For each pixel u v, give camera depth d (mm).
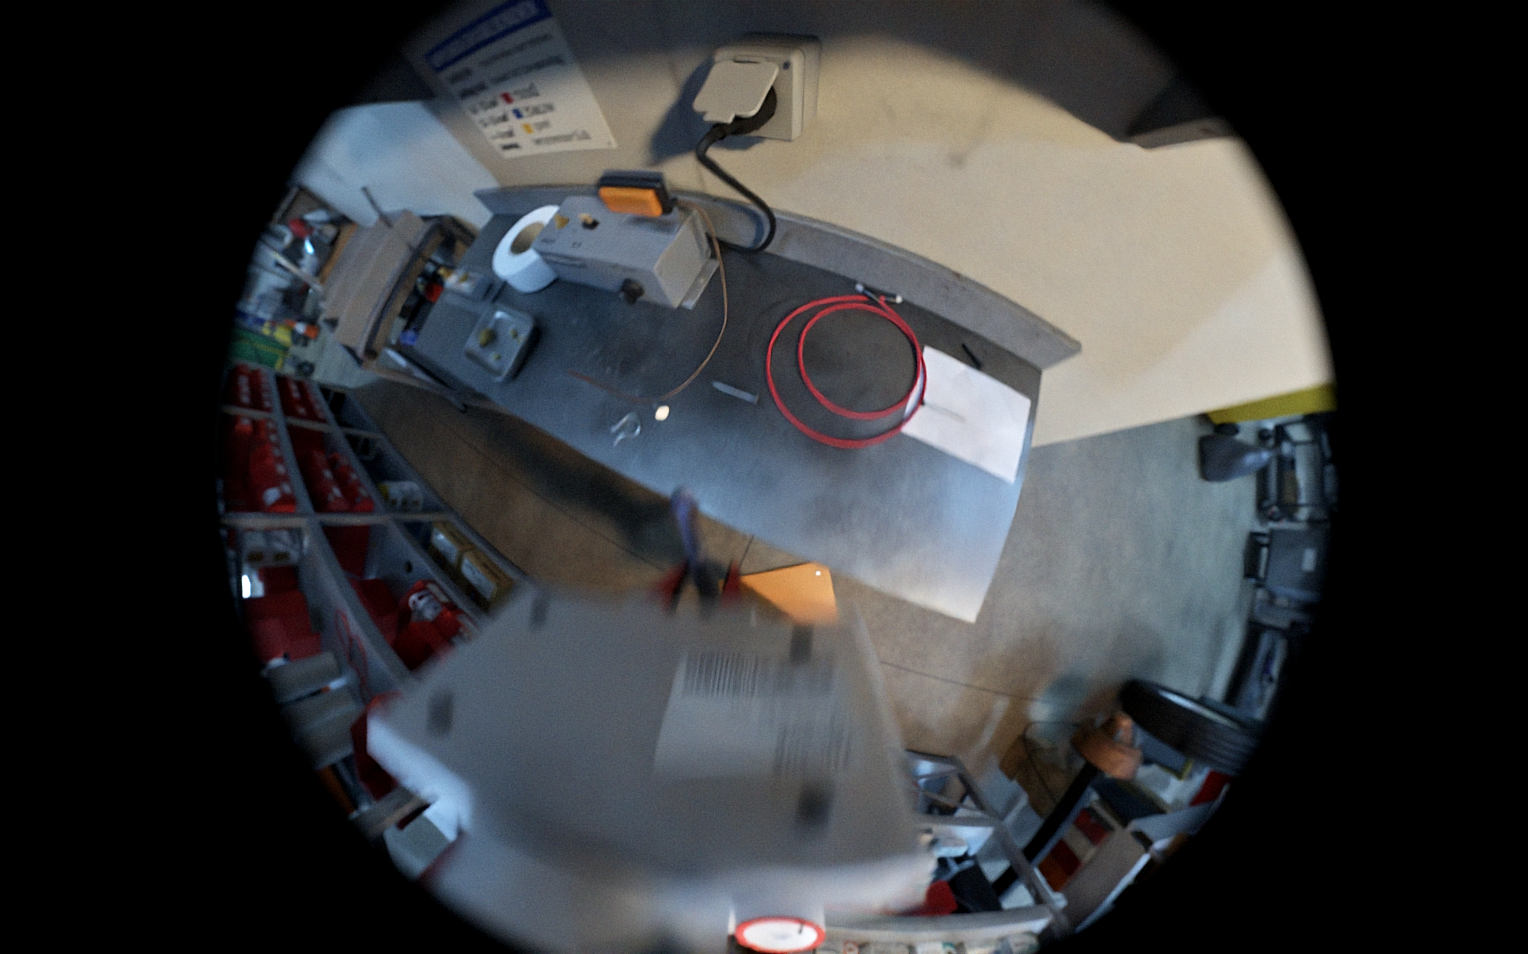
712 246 381
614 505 1242
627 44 139
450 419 1357
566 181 343
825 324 356
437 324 401
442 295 412
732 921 147
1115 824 358
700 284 368
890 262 306
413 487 1196
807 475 332
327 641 402
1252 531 984
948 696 1060
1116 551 1096
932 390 339
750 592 1159
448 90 155
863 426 337
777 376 349
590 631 67
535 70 155
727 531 1209
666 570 1196
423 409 1385
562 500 1255
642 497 1242
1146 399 272
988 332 332
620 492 1249
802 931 137
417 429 1368
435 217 461
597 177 327
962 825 602
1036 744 906
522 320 374
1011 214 197
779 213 304
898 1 81
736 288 368
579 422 353
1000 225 213
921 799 917
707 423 345
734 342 357
